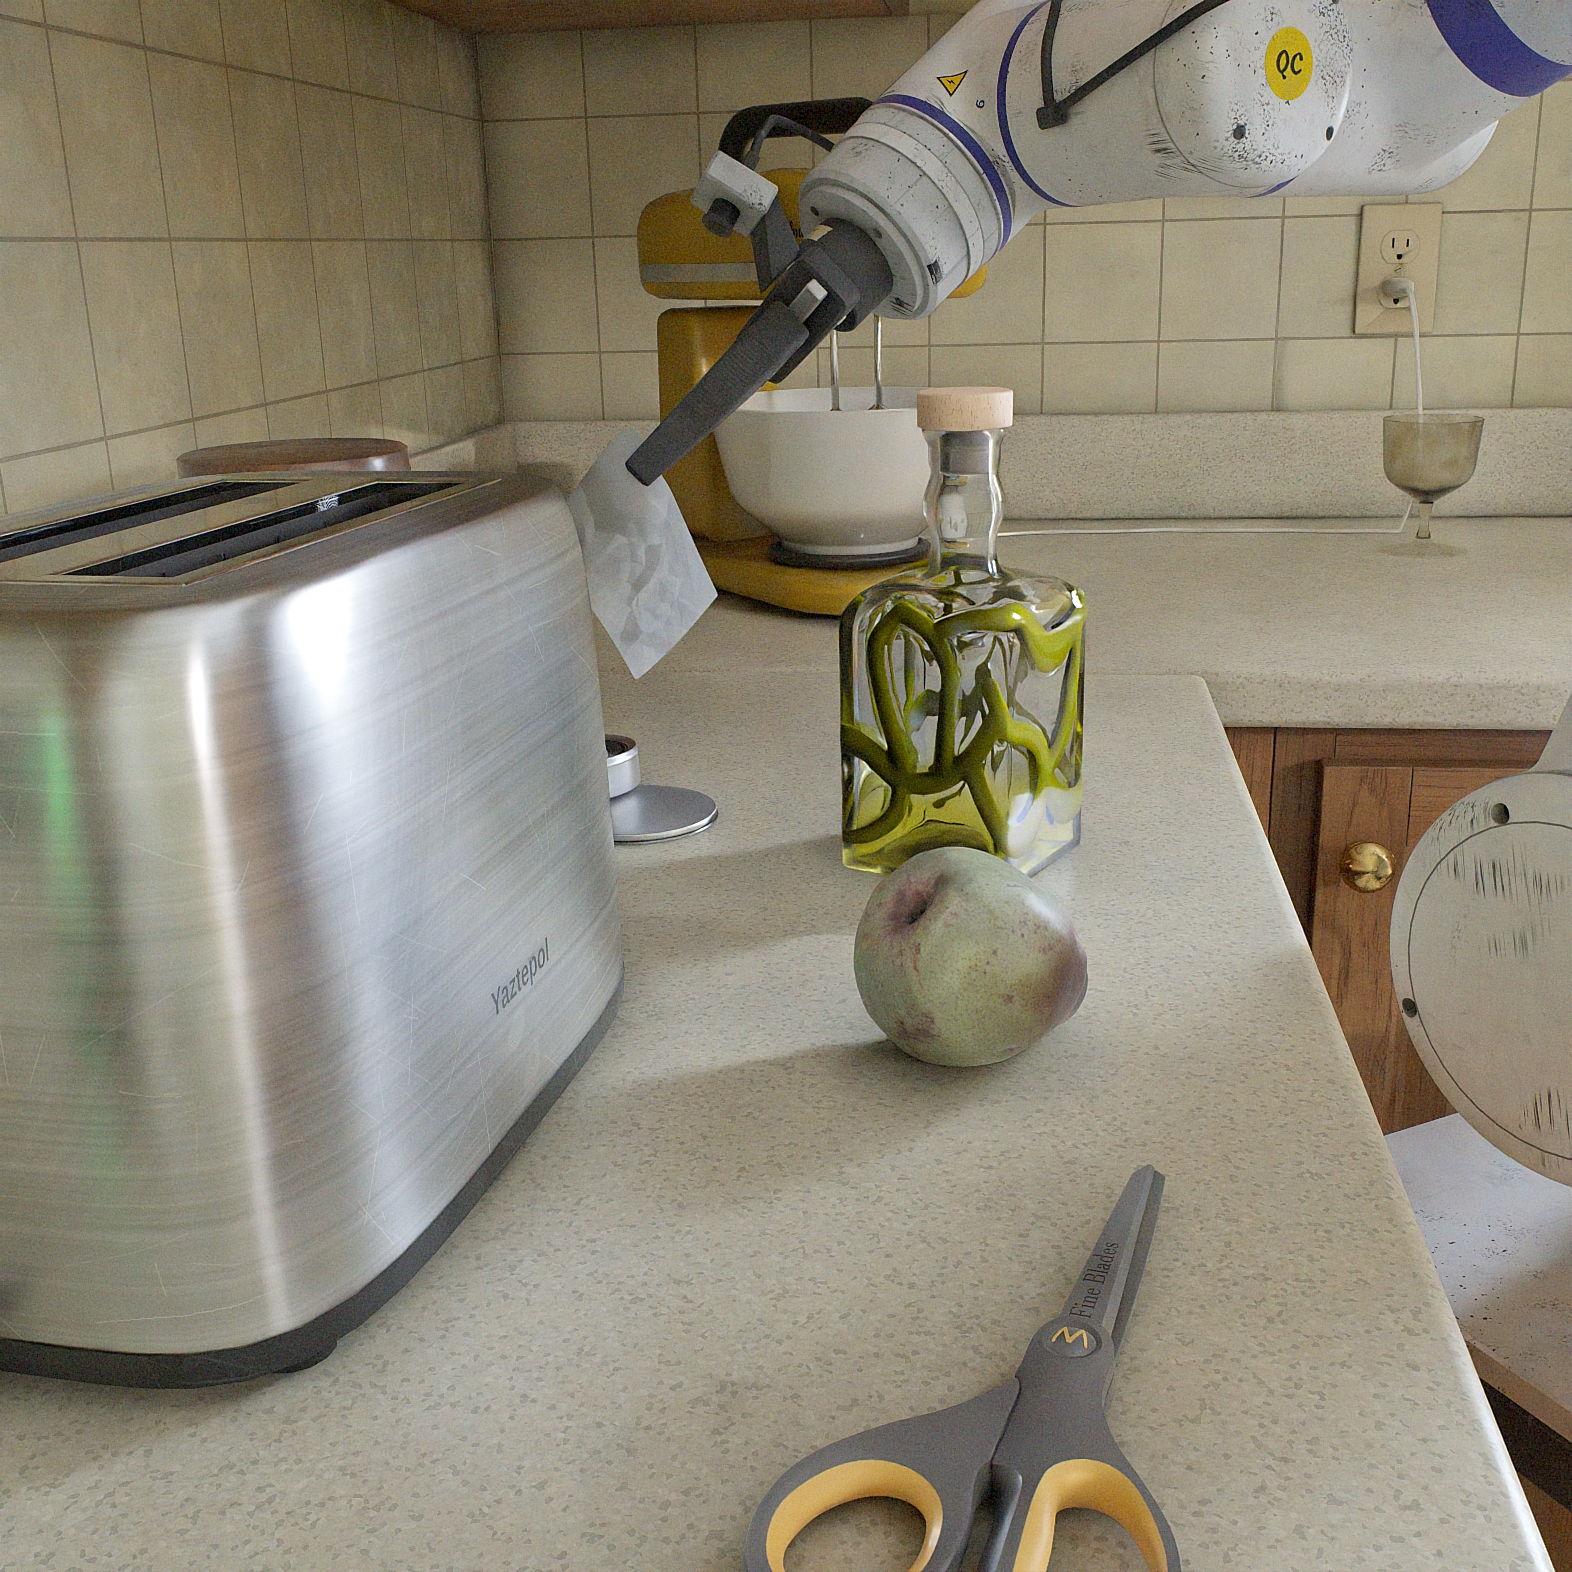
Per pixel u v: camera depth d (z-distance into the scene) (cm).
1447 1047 66.3
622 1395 40.8
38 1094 38.5
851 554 127.6
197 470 89.2
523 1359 42.3
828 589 122.5
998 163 85.8
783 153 161.1
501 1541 36.3
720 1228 47.7
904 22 156.3
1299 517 163.7
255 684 37.7
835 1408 40.2
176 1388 40.4
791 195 121.8
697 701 103.5
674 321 138.0
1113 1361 39.7
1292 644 113.7
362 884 41.1
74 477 94.6
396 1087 43.1
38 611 36.7
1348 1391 40.3
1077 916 69.0
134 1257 39.3
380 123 138.1
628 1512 37.0
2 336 87.8
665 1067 57.2
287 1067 39.5
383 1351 42.7
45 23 91.2
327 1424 40.1
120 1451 39.4
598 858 56.8
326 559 41.7
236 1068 38.7
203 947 37.7
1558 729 64.2
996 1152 51.3
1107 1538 35.9
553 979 52.9
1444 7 78.6
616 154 163.1
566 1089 55.9
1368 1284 44.4
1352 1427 39.1
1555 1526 124.6
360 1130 41.8
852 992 62.5
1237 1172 49.8
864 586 122.1
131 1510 37.5
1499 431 158.9
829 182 86.1
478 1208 49.0
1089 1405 37.9
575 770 54.3
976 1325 43.1
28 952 37.5
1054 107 79.6
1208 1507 36.7
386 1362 42.3
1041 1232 47.1
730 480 128.2
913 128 85.3
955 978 52.7
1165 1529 34.2
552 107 162.6
